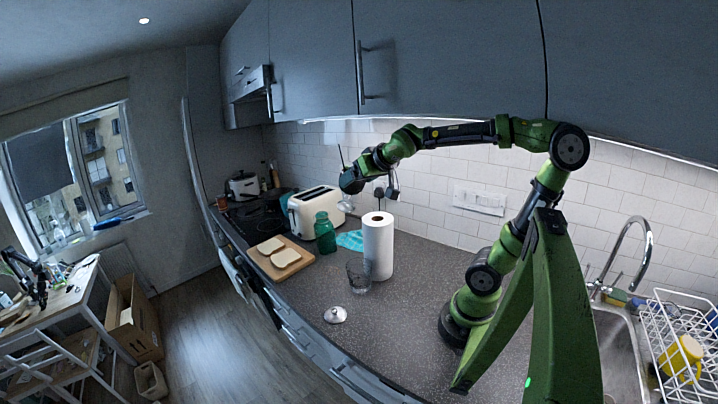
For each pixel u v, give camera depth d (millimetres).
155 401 501
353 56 524
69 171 755
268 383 939
